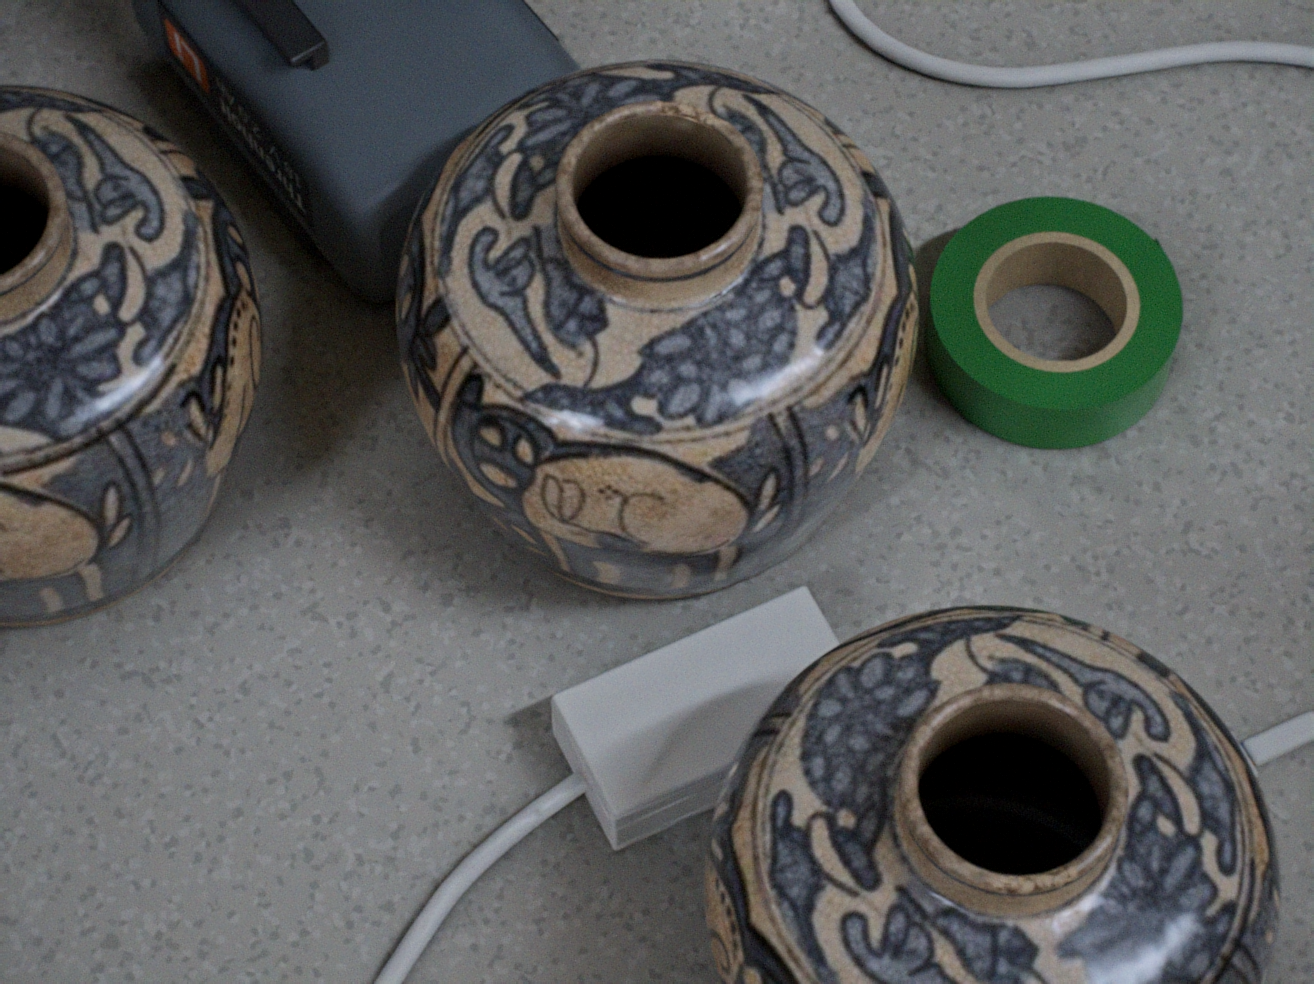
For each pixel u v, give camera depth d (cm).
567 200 74.4
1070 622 72.4
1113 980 67.7
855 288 75.9
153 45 89.7
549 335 74.9
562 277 75.2
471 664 80.9
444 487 83.2
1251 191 87.7
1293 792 79.4
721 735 77.7
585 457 74.6
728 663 78.6
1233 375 85.0
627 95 78.1
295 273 86.2
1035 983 67.5
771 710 71.7
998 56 89.8
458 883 77.5
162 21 86.3
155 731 80.0
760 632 79.0
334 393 84.5
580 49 89.7
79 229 75.8
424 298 76.5
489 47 83.8
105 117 78.3
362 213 81.9
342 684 80.6
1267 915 69.7
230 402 77.0
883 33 89.5
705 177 83.3
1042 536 82.7
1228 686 80.8
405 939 77.0
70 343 74.6
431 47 83.8
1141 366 82.8
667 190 83.7
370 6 84.4
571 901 78.0
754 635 79.0
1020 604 81.8
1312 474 83.6
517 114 78.2
